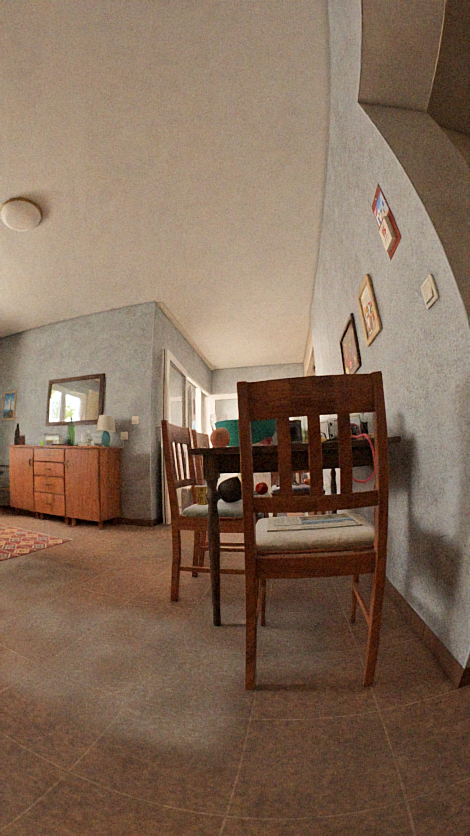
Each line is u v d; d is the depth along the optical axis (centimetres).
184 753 35.4
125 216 207.2
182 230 231.2
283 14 56.5
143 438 318.6
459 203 63.5
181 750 36.4
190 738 40.9
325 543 73.1
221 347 510.6
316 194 189.2
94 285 301.6
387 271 106.8
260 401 75.6
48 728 34.2
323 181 175.5
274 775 27.7
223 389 620.3
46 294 304.2
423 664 55.6
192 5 51.9
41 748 26.4
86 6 39.9
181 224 223.7
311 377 72.1
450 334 67.5
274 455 112.2
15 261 234.8
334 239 188.6
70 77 82.4
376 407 69.1
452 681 42.4
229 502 148.8
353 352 179.9
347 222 148.6
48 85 82.6
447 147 68.1
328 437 153.2
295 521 94.0
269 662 75.2
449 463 71.5
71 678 58.2
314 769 27.8
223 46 78.6
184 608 118.8
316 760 30.5
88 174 158.5
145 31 64.7
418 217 70.6
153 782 24.9
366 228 120.2
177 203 199.5
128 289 317.6
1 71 59.6
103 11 46.2
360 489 178.9
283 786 24.0
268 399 74.8
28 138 114.5
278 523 92.9
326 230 208.5
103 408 334.8
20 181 146.9
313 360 477.4
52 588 123.3
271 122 129.7
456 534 63.6
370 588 122.3
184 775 28.1
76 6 37.8
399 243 89.4
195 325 422.1
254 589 70.2
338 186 147.8
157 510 317.3
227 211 211.0
